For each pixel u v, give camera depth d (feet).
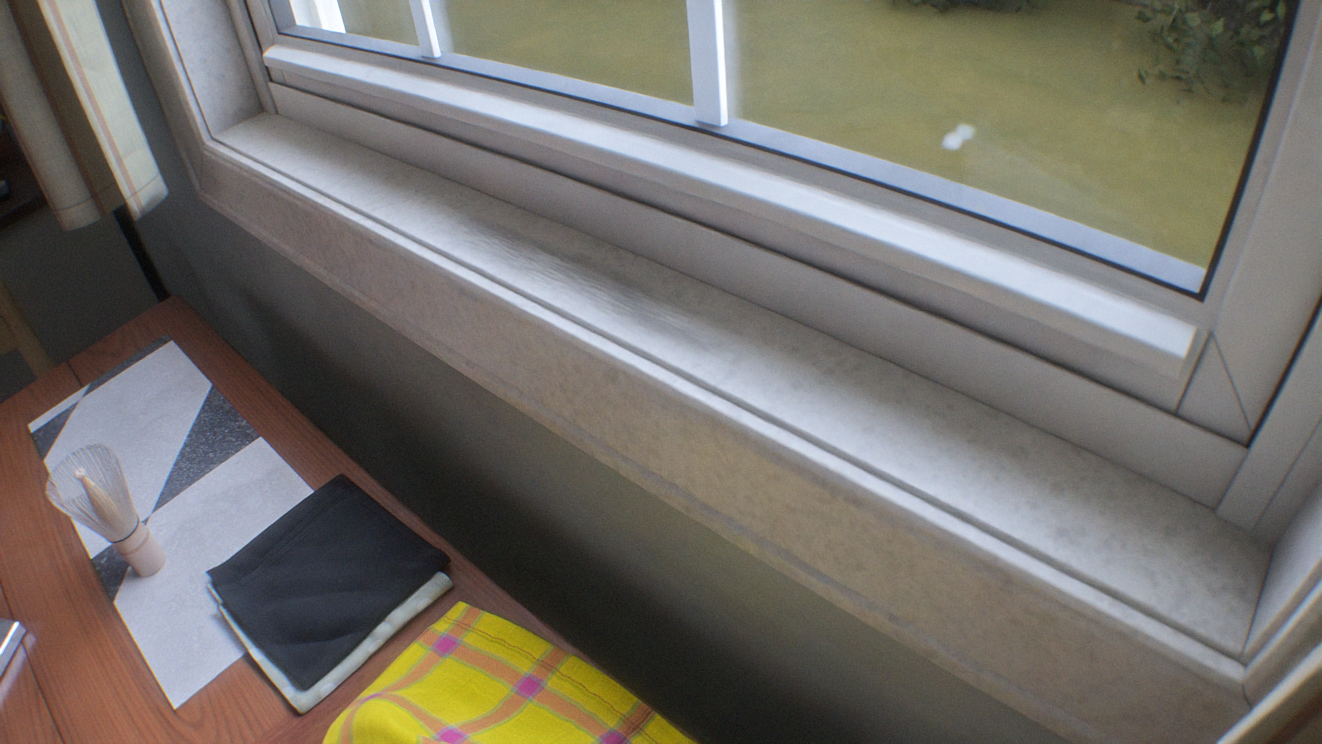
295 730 1.554
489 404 1.956
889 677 1.411
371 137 2.081
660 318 1.415
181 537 1.983
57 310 4.434
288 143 2.240
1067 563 0.961
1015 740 1.249
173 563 1.916
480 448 2.185
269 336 3.341
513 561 2.604
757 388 1.260
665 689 2.317
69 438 2.334
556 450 1.833
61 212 2.205
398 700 1.490
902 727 1.486
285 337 3.125
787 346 1.329
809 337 1.342
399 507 2.023
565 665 1.641
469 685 1.604
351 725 1.425
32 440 2.353
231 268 3.181
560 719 1.528
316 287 2.436
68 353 4.591
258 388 2.444
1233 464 0.935
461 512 2.698
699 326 1.389
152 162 2.268
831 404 1.219
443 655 1.673
